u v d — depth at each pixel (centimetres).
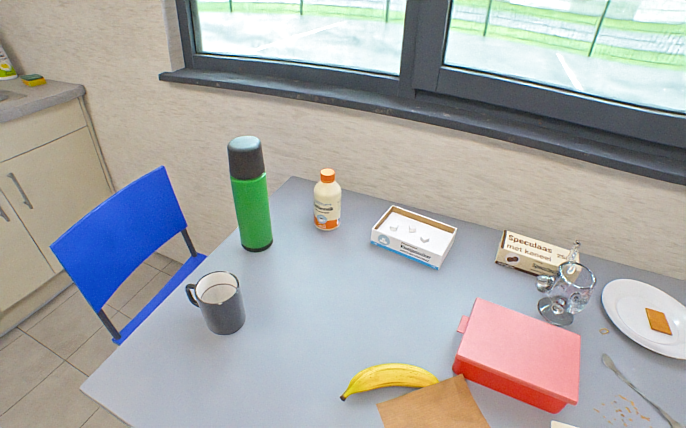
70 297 157.2
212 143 125.2
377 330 67.9
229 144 70.1
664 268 84.3
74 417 113.9
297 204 99.9
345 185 112.4
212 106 116.0
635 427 51.7
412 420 53.5
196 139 127.4
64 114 135.9
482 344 57.9
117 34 115.0
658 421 52.6
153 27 107.4
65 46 129.3
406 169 101.0
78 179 149.9
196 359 60.7
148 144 140.4
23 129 122.8
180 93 118.4
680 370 59.9
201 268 78.9
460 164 93.7
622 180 77.8
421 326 68.8
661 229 79.6
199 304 60.9
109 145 152.9
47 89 132.4
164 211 106.4
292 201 101.0
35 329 141.5
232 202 138.0
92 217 83.9
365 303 73.2
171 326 65.9
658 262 84.2
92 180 157.1
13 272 131.4
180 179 143.8
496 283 78.2
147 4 103.3
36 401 117.5
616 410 53.9
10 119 115.2
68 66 135.3
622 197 79.9
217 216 146.8
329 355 63.1
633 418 52.9
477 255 85.6
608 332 66.6
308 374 59.9
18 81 141.7
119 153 152.8
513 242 82.1
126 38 114.4
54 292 156.1
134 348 61.1
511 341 58.3
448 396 55.8
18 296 135.2
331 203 86.2
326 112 101.0
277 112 107.4
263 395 56.2
